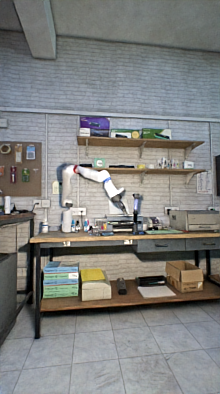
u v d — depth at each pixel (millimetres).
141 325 1596
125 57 2312
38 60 2175
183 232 1705
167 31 2185
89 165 2027
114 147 2237
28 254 1988
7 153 2012
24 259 2046
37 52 2095
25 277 2038
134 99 2299
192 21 2070
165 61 2377
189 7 1925
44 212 2098
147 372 1139
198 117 2396
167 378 1097
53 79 2186
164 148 2316
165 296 1676
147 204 2253
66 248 2108
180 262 2079
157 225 1933
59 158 2149
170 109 2353
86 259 2130
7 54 2134
